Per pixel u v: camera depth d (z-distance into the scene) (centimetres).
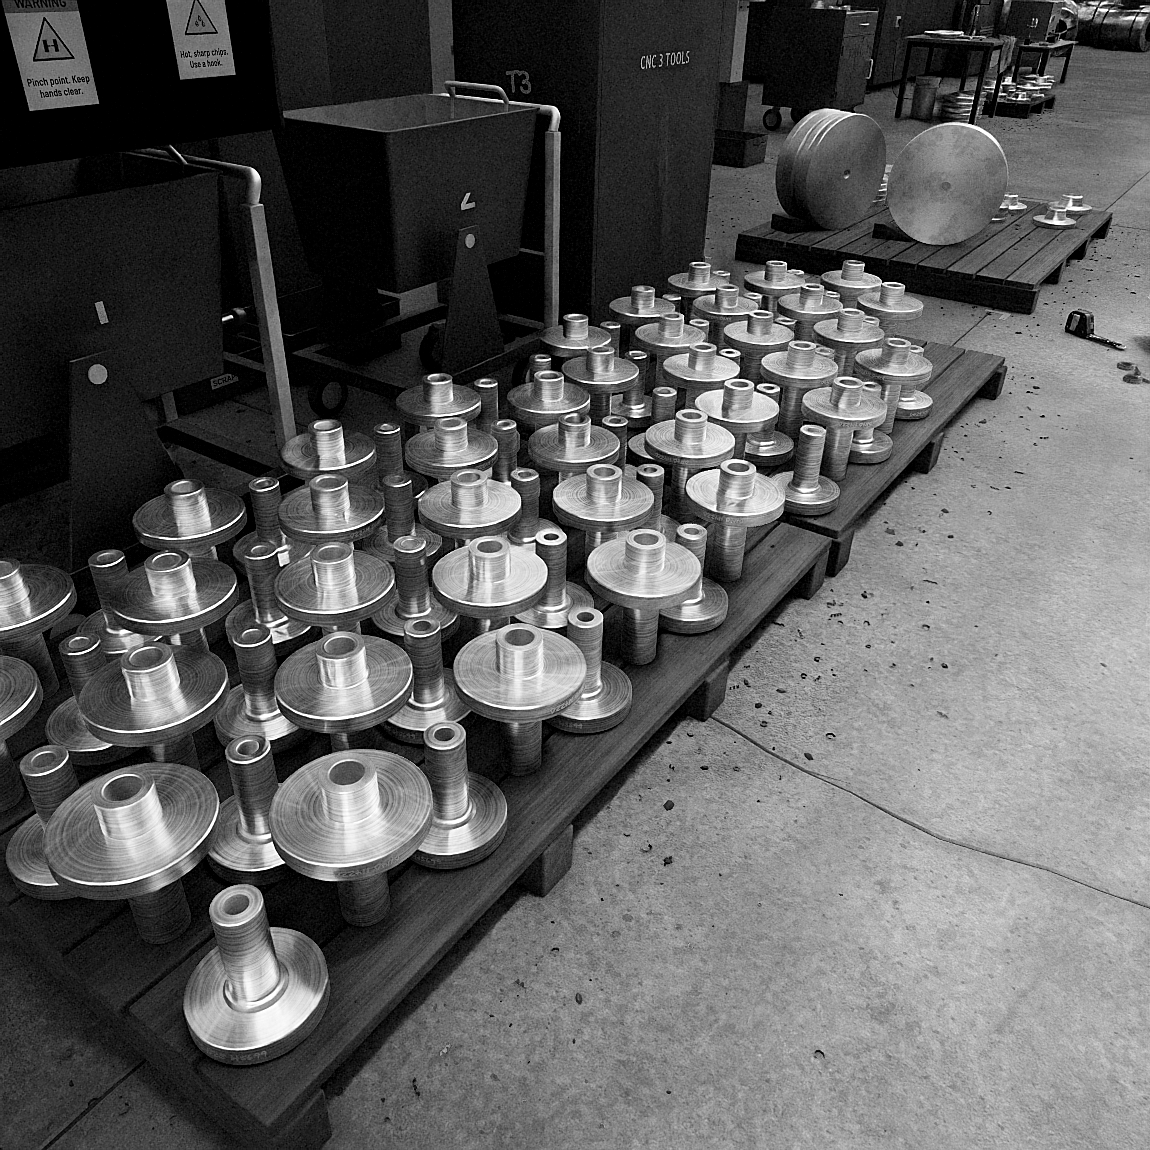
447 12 420.4
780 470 221.3
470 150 229.8
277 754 140.2
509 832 128.7
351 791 103.8
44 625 138.2
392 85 446.8
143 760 138.6
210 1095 103.0
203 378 181.5
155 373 172.6
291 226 304.3
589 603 168.1
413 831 105.3
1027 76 996.2
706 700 161.8
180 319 172.3
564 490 172.8
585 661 131.3
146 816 103.5
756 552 190.5
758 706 168.0
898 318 266.1
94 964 110.8
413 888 120.7
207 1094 103.5
